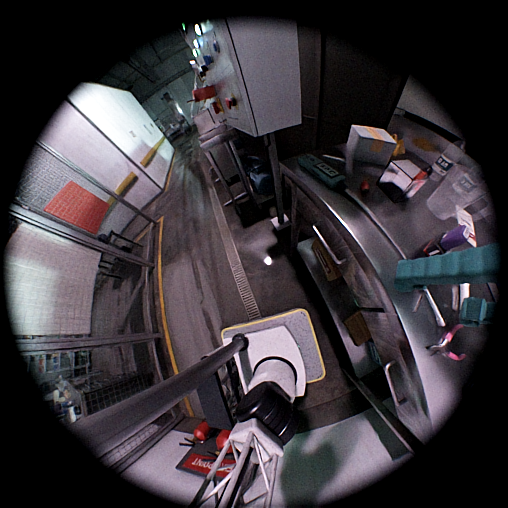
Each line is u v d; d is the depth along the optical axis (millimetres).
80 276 643
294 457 304
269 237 1270
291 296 1037
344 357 745
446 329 88
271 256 1201
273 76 151
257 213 1414
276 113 249
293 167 310
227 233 1446
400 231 174
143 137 2039
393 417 176
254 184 1322
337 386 675
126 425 57
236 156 837
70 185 579
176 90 4255
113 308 1854
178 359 1121
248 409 206
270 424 178
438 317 96
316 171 259
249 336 525
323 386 710
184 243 1620
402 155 216
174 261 1575
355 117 343
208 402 322
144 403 95
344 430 351
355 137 217
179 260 1548
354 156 249
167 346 1209
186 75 3573
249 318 1075
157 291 1515
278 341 485
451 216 124
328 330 860
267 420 184
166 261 1633
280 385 325
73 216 628
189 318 1242
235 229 1427
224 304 1182
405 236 168
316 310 941
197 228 1633
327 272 756
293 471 225
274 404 219
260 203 1343
